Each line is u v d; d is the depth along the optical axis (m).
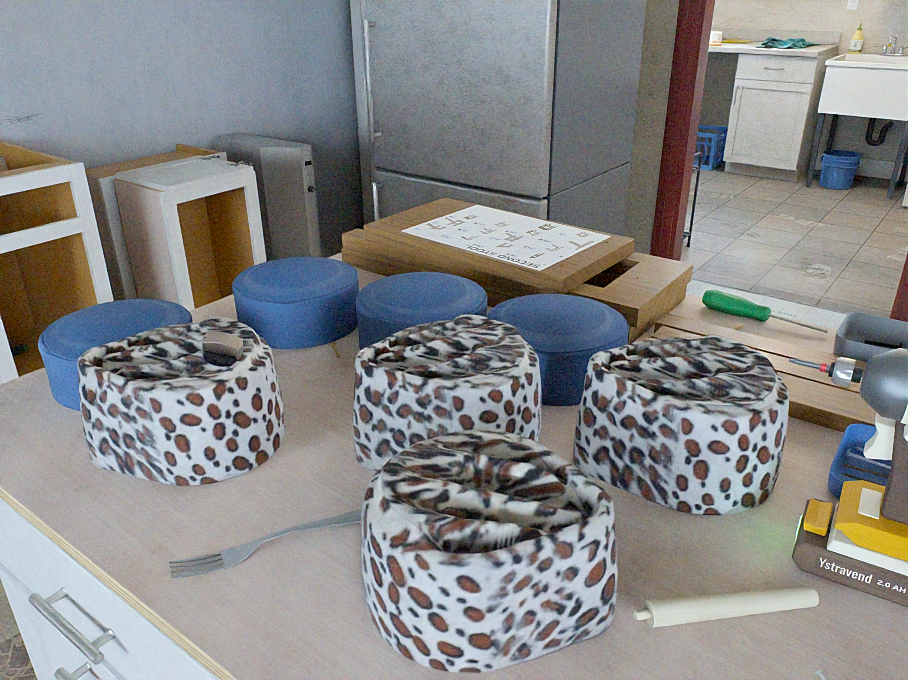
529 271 1.128
